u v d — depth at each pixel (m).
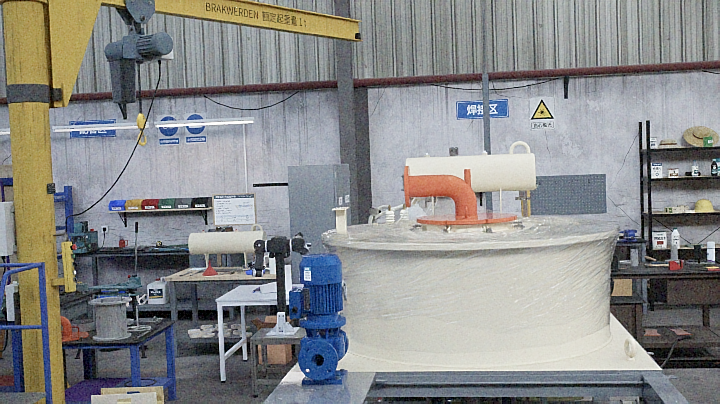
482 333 3.681
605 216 9.947
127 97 6.042
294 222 7.835
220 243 8.279
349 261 4.020
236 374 7.366
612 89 9.862
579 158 9.951
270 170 10.434
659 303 9.919
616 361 3.699
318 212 7.801
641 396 3.522
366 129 10.155
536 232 4.012
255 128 10.431
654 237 9.519
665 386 3.337
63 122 10.746
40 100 5.432
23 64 5.378
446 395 3.626
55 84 5.591
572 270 3.792
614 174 9.909
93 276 10.696
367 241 3.891
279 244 6.667
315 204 7.801
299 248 6.660
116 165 10.686
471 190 4.321
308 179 7.797
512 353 3.691
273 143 10.412
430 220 4.194
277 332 6.657
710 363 6.954
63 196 10.603
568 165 9.971
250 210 8.620
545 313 3.725
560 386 3.562
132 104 10.617
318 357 3.544
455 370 3.651
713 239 9.804
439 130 10.143
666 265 7.452
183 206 10.357
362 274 3.934
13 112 5.405
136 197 10.674
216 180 10.529
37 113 5.426
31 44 5.396
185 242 10.622
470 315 3.682
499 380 3.594
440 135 10.145
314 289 3.503
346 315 4.083
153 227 10.665
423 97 10.147
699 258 7.438
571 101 9.929
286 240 6.697
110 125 10.203
